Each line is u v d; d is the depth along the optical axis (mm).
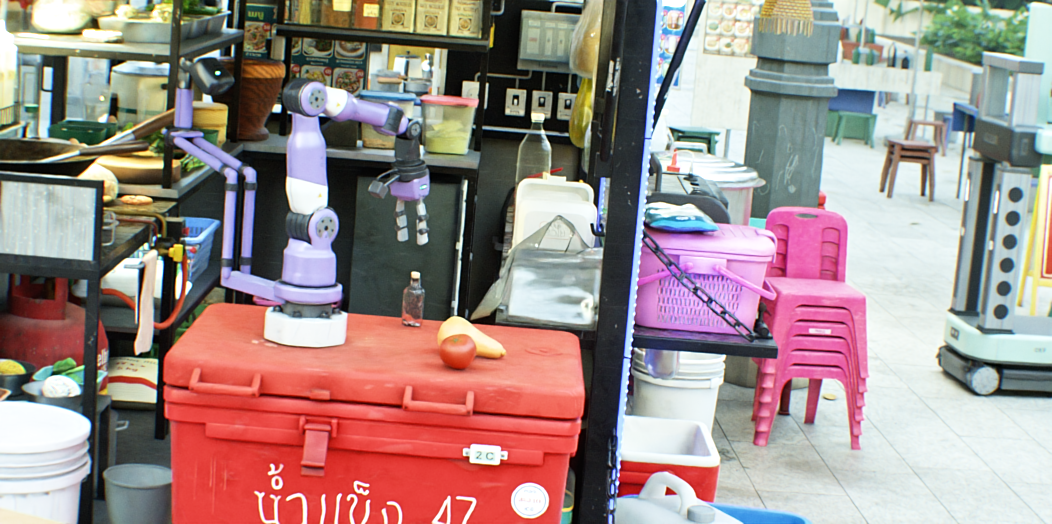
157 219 4391
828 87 7344
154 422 4877
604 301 3762
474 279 6384
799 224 6803
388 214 5743
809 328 6559
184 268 4621
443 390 3231
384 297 5788
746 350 3830
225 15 5493
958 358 7787
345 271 6058
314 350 3349
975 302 7940
